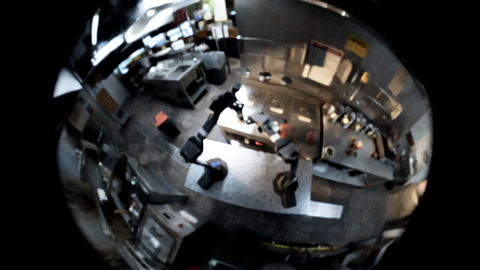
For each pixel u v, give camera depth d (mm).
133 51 1860
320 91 896
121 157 887
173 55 1866
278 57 822
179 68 1845
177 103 2359
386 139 526
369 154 650
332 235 777
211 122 470
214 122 471
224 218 1176
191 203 1286
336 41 441
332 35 422
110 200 505
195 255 690
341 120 838
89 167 460
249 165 864
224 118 995
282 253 591
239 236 1027
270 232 1027
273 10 466
